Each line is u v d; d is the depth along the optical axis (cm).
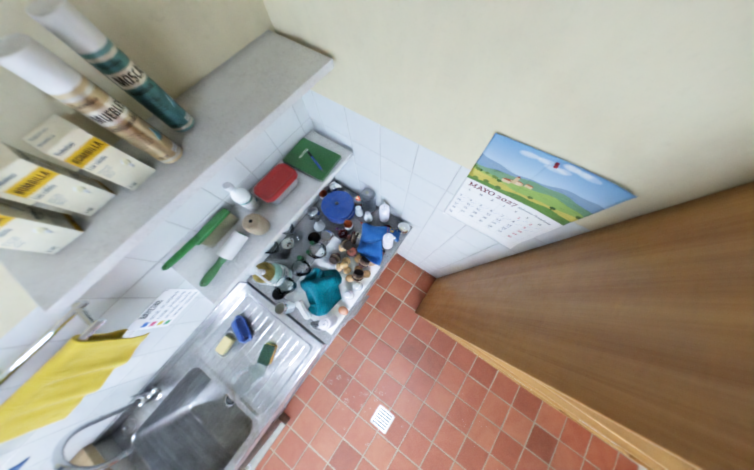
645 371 27.2
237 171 73.6
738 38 22.0
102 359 54.9
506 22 31.0
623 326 32.7
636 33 25.3
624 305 34.5
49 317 53.5
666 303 29.7
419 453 160.2
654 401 24.9
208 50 49.5
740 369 21.0
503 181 55.5
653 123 30.8
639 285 34.4
